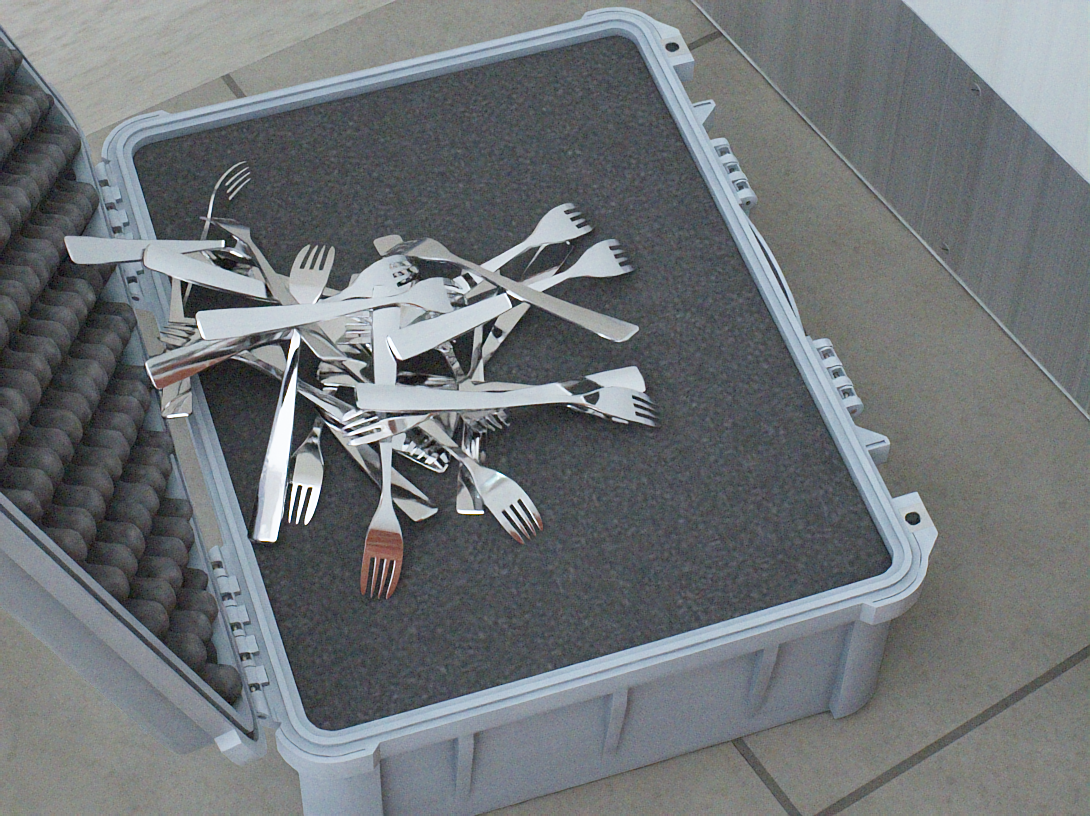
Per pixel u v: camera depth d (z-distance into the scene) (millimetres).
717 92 2046
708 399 1649
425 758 1524
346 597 1545
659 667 1511
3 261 1486
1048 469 1797
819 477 1607
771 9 1990
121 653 1324
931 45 1807
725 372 1664
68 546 1288
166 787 1623
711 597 1546
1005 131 1766
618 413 1613
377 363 1602
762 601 1544
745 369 1665
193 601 1475
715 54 2074
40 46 1922
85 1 1919
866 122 1930
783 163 1994
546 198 1765
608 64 1852
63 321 1489
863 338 1877
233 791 1621
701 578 1556
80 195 1665
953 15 1770
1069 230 1743
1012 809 1613
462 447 1618
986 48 1750
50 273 1526
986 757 1639
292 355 1609
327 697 1497
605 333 1612
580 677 1499
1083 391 1806
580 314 1632
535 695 1492
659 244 1737
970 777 1629
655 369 1665
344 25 2095
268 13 2040
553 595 1547
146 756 1638
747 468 1612
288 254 1730
